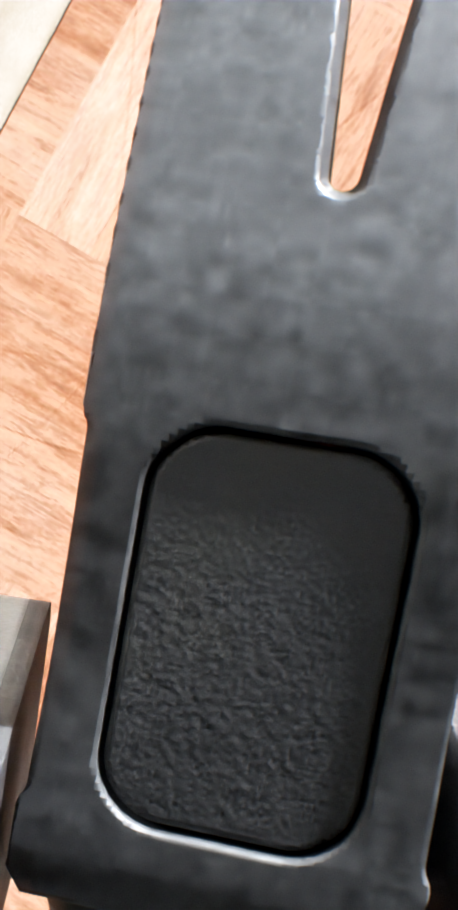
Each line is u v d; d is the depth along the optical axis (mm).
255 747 98
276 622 97
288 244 95
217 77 96
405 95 95
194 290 95
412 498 98
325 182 95
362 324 94
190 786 99
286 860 98
